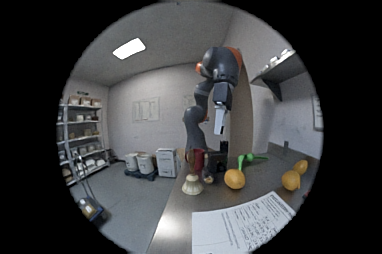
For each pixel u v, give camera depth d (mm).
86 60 472
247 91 1763
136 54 1154
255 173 324
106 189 945
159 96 1961
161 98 1962
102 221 312
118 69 1410
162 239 91
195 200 233
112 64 1125
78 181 623
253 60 528
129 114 2080
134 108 2042
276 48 201
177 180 351
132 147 2176
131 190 1148
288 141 328
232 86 269
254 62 527
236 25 433
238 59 231
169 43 1073
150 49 1134
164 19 495
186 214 178
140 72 1891
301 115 209
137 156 1639
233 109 1851
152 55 1336
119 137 2192
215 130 296
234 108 1846
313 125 121
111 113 2142
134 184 1336
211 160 387
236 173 258
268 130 545
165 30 734
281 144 395
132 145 2168
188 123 758
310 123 145
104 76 1388
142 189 1238
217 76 271
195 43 1119
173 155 1614
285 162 316
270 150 497
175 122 1996
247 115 1832
